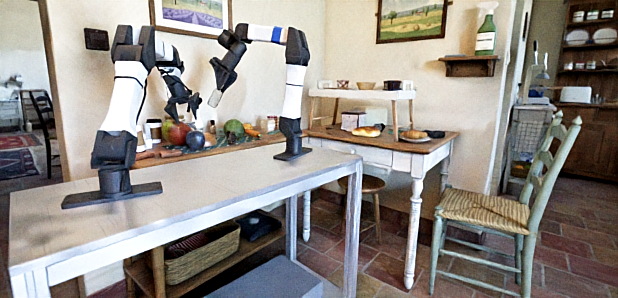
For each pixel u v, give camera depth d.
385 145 1.381
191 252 1.187
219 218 0.664
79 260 0.476
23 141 4.786
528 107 2.559
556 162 1.090
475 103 1.709
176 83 1.046
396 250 1.789
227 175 0.843
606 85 3.261
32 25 5.824
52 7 1.032
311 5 2.168
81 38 1.108
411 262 1.412
